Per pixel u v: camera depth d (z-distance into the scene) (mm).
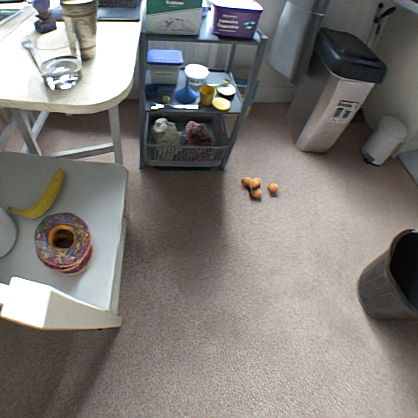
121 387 376
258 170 1102
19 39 633
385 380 256
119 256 630
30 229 469
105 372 414
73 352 460
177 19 744
